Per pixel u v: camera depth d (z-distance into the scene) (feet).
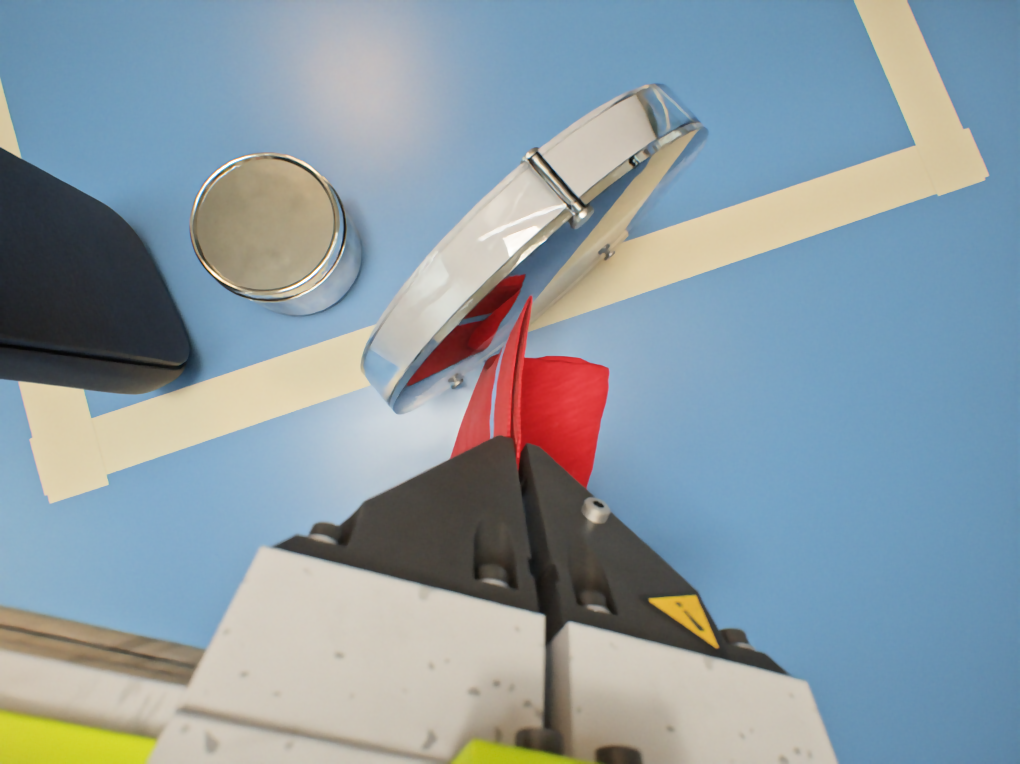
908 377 1.054
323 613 0.213
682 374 1.039
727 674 0.254
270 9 1.079
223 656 0.190
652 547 1.007
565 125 1.078
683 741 0.222
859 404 1.046
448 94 1.075
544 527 0.329
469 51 1.085
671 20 1.107
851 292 1.066
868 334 1.059
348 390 1.014
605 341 1.040
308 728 0.182
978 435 1.048
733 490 1.022
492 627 0.232
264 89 1.063
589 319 1.043
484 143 1.068
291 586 0.217
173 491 0.986
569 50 1.093
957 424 1.049
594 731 0.213
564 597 0.270
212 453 0.995
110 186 1.034
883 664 1.002
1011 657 1.011
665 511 1.014
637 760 0.184
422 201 1.053
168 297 0.993
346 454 1.003
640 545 0.350
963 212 1.090
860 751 0.986
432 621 0.225
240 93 1.060
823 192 1.083
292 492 0.993
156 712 0.196
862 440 1.039
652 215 1.067
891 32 1.120
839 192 1.084
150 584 0.970
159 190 1.037
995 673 1.007
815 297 1.063
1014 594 1.022
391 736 0.188
